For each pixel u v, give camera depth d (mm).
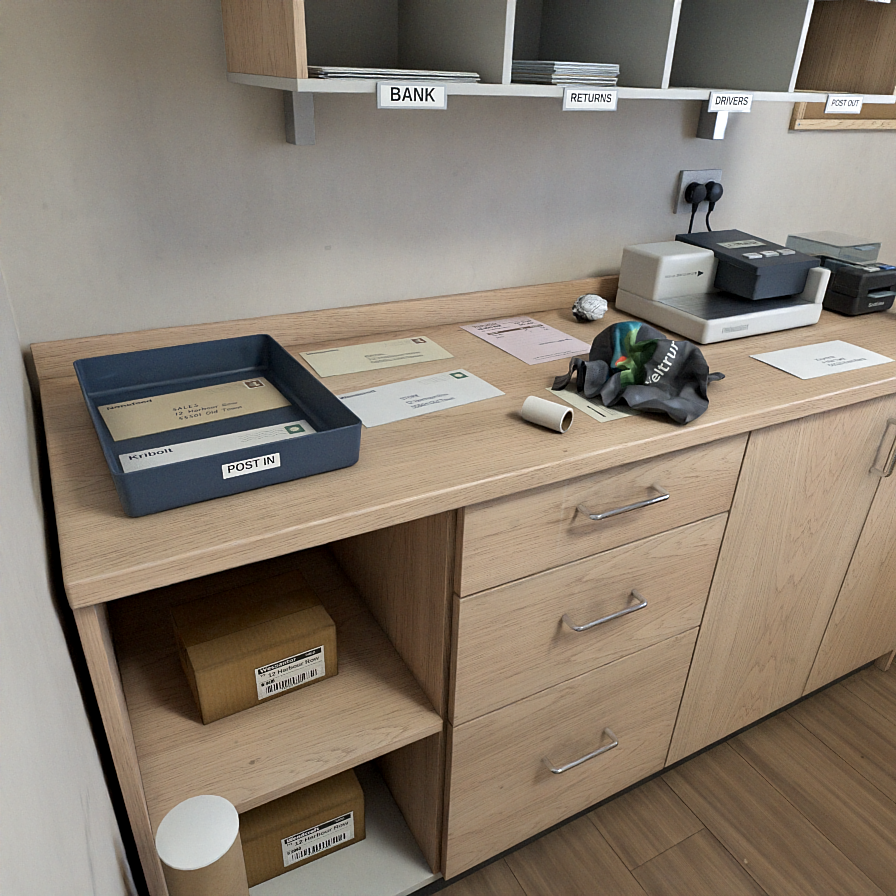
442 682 994
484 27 862
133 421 896
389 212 1185
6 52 868
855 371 1157
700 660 1278
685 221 1502
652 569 1085
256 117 1029
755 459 1090
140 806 804
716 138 1389
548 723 1130
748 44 1113
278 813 1156
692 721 1366
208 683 966
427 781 1129
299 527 719
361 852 1229
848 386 1099
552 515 925
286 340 1162
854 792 1491
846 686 1752
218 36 965
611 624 1096
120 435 864
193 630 1015
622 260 1360
